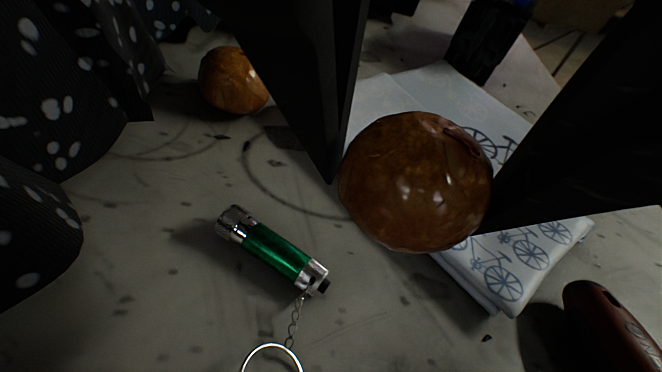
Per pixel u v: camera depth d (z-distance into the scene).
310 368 0.152
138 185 0.188
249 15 0.066
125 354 0.139
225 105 0.228
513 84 0.404
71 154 0.170
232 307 0.160
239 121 0.242
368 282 0.186
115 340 0.141
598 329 0.180
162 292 0.156
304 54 0.076
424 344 0.173
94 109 0.178
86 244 0.162
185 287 0.160
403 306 0.183
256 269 0.174
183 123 0.227
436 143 0.094
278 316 0.162
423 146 0.094
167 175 0.197
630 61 0.087
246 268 0.173
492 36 0.349
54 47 0.158
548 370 0.183
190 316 0.153
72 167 0.171
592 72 0.090
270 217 0.197
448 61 0.378
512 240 0.210
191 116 0.233
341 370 0.155
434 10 0.497
